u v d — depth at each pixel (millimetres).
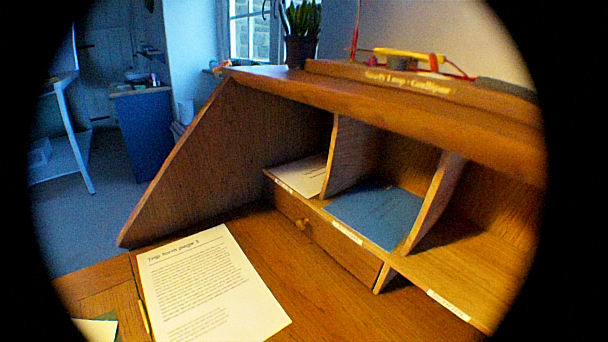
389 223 322
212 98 339
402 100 173
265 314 271
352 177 398
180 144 337
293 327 259
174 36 1528
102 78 2627
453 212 349
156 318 253
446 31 310
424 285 235
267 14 1265
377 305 286
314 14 323
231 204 442
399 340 245
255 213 439
